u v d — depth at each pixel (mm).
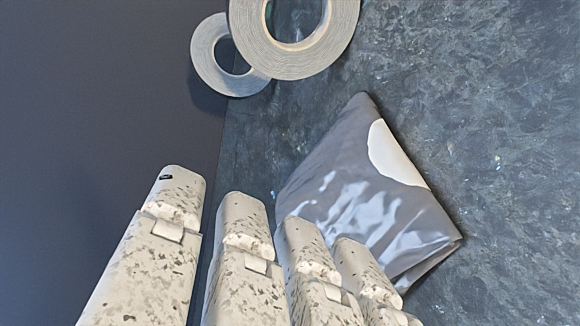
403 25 253
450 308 209
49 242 709
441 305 215
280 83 455
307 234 112
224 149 705
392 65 262
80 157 651
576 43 155
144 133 667
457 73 210
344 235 235
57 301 780
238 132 620
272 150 472
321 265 97
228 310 66
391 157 232
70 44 564
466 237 201
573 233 153
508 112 181
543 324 163
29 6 525
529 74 172
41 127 607
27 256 709
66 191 672
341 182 246
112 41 580
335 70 334
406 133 246
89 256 753
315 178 264
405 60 250
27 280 733
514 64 179
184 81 646
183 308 61
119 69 603
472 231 197
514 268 176
